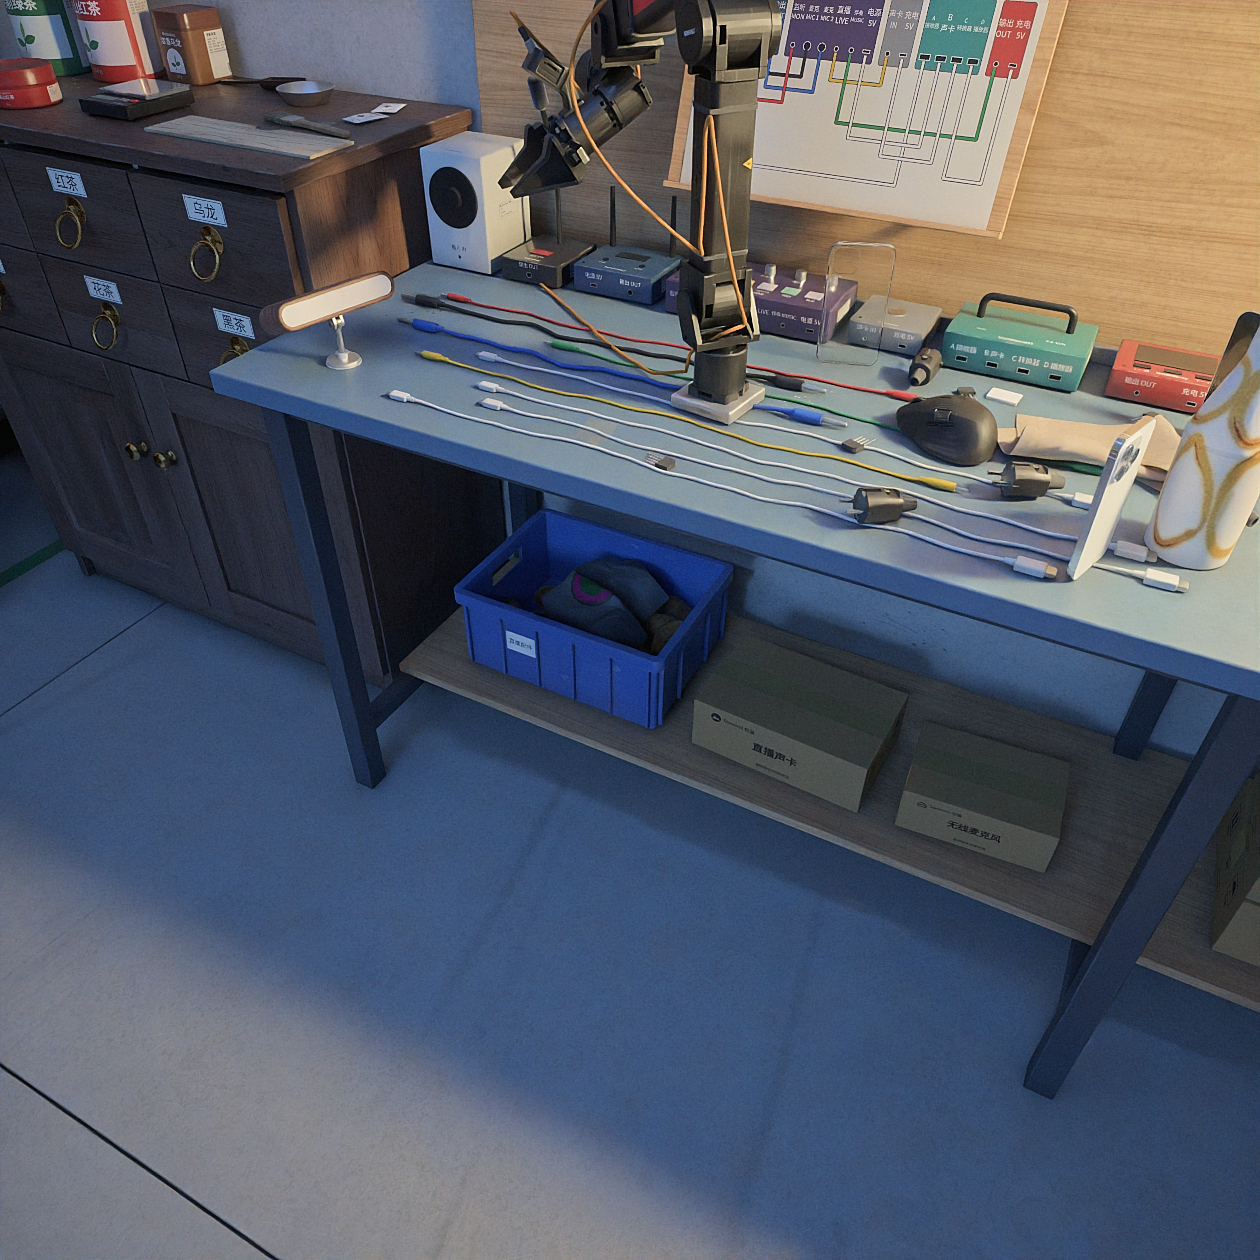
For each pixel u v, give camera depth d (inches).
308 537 55.66
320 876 63.56
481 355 49.99
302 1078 53.41
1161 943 52.90
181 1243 47.23
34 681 77.68
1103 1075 53.73
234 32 67.56
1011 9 44.85
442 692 76.91
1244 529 38.49
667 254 57.49
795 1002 56.95
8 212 63.13
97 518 80.22
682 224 59.29
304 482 53.60
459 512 75.40
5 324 70.53
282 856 64.76
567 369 49.33
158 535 77.51
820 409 46.12
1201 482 34.49
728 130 38.80
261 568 73.33
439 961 58.89
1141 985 57.88
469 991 57.40
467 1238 47.44
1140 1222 48.11
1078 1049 49.26
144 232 58.27
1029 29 44.77
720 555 73.41
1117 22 44.10
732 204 40.66
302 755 71.71
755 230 57.36
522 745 72.57
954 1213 48.39
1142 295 49.78
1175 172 46.22
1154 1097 52.81
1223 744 35.94
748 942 59.97
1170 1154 50.57
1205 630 33.70
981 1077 53.61
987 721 65.82
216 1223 47.90
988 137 46.75
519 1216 48.20
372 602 69.29
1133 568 36.46
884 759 62.27
